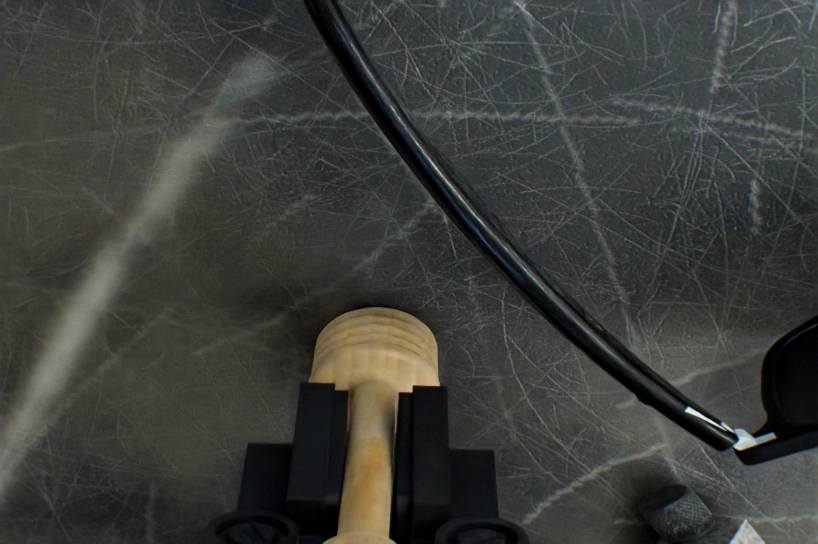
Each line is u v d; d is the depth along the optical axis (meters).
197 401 0.339
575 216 0.327
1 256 0.329
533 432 0.341
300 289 0.332
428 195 0.326
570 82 0.319
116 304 0.332
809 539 0.350
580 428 0.341
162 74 0.318
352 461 0.270
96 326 0.334
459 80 0.319
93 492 0.345
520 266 0.285
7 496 0.346
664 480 0.345
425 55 0.317
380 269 0.330
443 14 0.315
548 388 0.338
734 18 0.315
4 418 0.340
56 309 0.333
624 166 0.324
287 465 0.280
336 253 0.329
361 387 0.306
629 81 0.319
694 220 0.327
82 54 0.317
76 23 0.315
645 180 0.325
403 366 0.309
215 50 0.317
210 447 0.342
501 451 0.343
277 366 0.337
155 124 0.321
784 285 0.332
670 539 0.340
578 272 0.331
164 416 0.340
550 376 0.338
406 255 0.329
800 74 0.318
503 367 0.337
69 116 0.320
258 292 0.332
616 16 0.315
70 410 0.340
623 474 0.344
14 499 0.346
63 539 0.349
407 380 0.309
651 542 0.349
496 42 0.316
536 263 0.293
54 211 0.326
